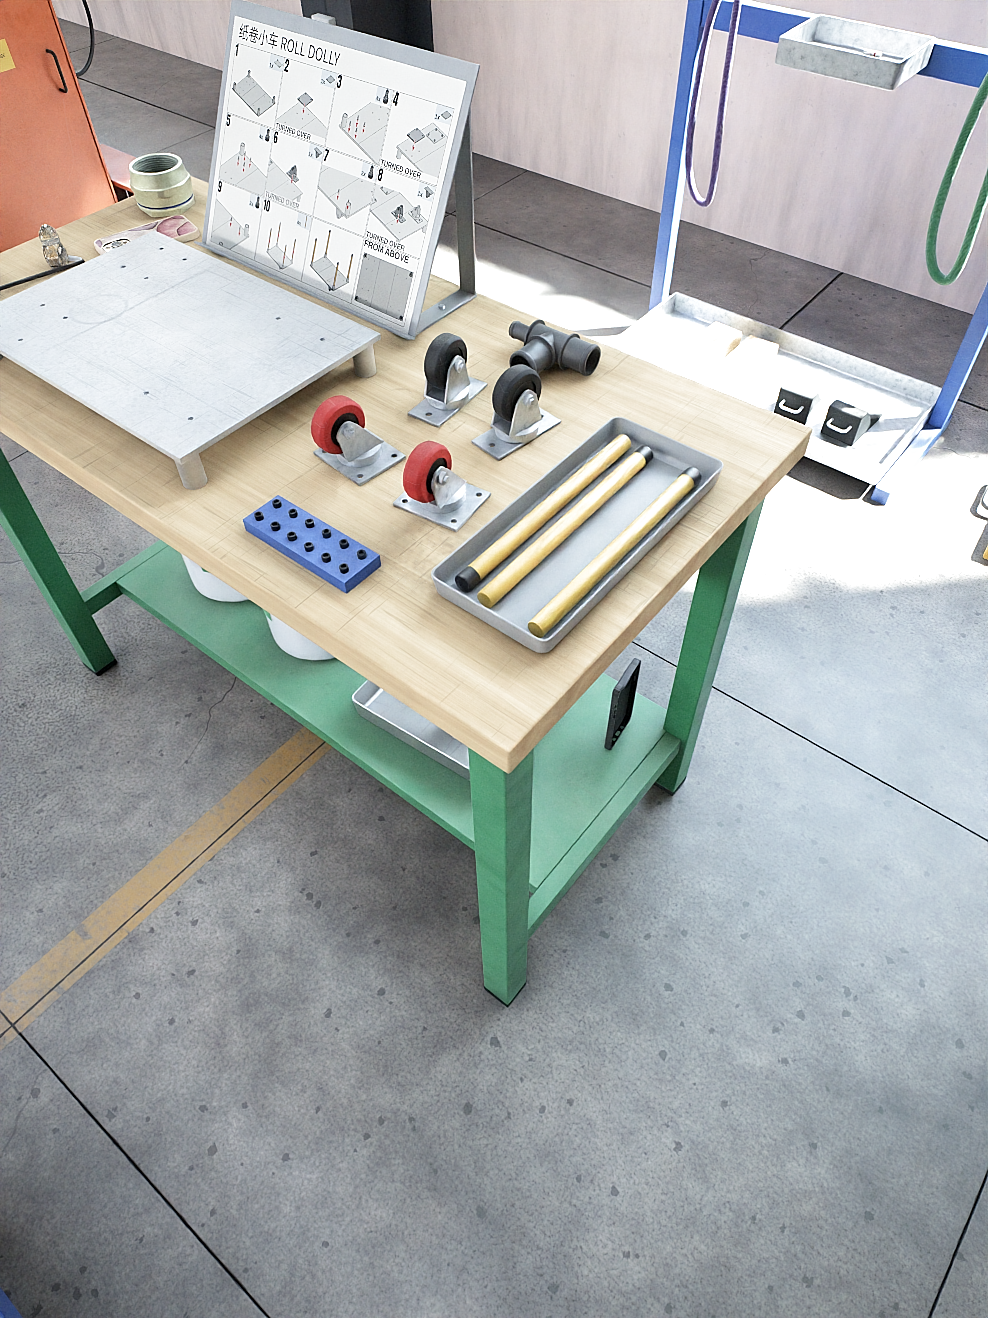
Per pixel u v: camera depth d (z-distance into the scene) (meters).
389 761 1.527
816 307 2.775
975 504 2.191
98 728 1.798
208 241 1.373
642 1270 1.217
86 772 1.733
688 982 1.463
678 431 1.087
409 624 0.894
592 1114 1.340
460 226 1.225
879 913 1.533
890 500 2.204
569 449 1.068
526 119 3.298
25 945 1.516
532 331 1.161
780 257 2.976
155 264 1.256
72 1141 1.326
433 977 1.473
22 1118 1.346
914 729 1.773
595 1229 1.248
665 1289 1.204
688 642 1.373
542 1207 1.265
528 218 3.175
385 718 1.579
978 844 1.613
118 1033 1.423
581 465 1.038
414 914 1.542
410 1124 1.335
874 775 1.707
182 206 1.461
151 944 1.514
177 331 1.145
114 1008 1.447
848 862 1.594
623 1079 1.371
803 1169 1.291
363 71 1.147
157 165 1.471
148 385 1.070
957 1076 1.368
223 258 1.373
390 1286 1.209
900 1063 1.380
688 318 2.658
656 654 1.902
